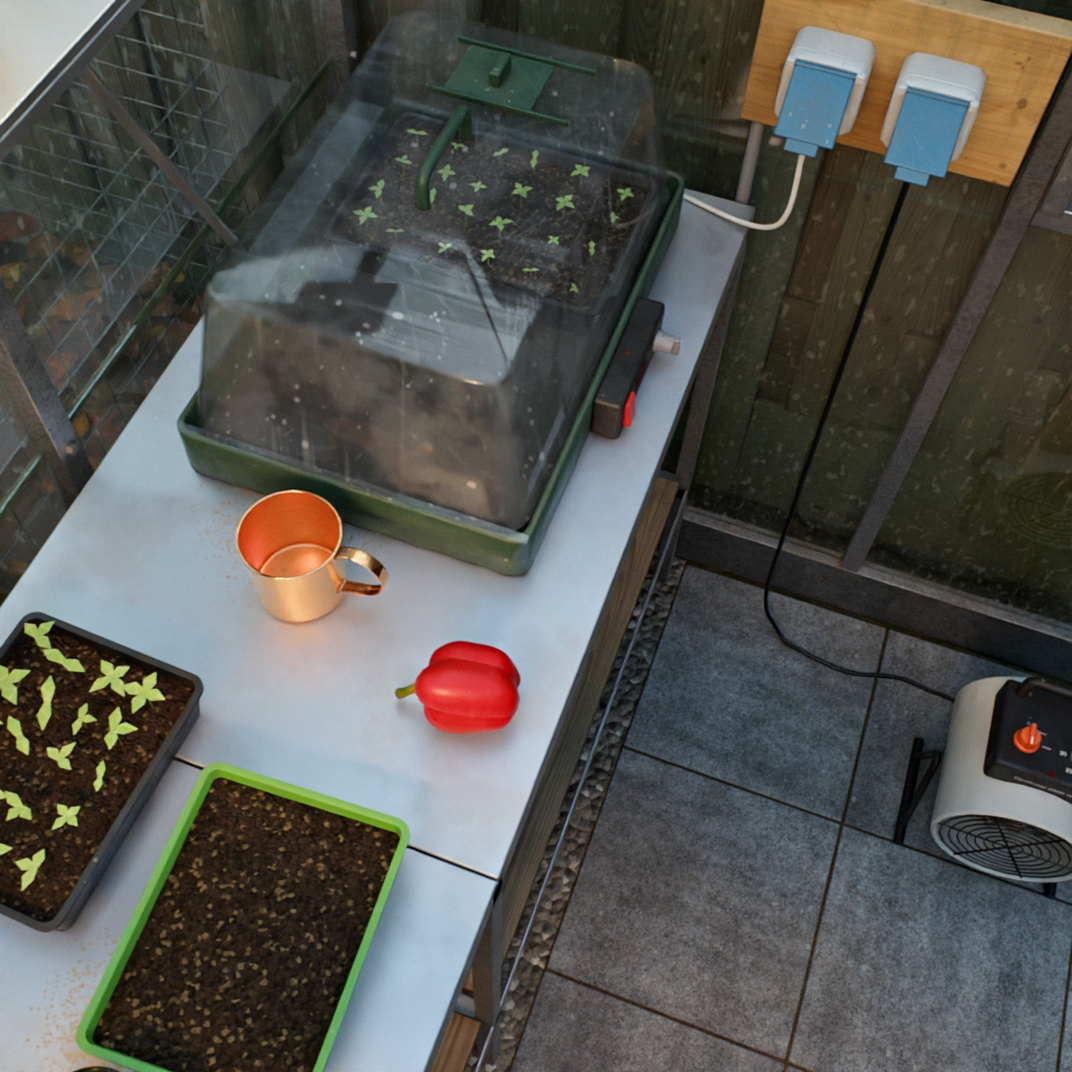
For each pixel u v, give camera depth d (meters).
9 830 0.965
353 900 0.942
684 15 1.514
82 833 0.966
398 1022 0.930
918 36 1.192
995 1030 1.732
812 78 1.193
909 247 1.676
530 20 1.599
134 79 1.949
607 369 1.211
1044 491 1.976
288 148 1.998
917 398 1.638
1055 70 1.171
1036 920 1.818
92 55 0.748
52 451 1.167
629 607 1.746
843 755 1.953
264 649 1.098
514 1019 1.726
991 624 1.978
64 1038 0.919
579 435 1.176
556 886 1.829
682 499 1.872
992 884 1.846
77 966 0.947
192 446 1.156
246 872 0.951
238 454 1.138
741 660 2.040
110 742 0.974
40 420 1.124
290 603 1.079
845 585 2.035
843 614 2.097
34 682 1.034
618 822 1.884
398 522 1.133
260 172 1.637
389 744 1.052
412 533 1.140
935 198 1.598
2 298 1.015
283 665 1.090
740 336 1.892
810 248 1.780
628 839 1.870
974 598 1.976
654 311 1.254
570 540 1.169
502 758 1.048
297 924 0.931
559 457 1.143
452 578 1.143
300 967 0.913
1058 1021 1.741
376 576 1.054
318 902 0.940
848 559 1.974
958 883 1.845
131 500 1.182
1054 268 1.620
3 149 0.697
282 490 1.163
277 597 1.073
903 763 1.947
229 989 0.903
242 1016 0.894
